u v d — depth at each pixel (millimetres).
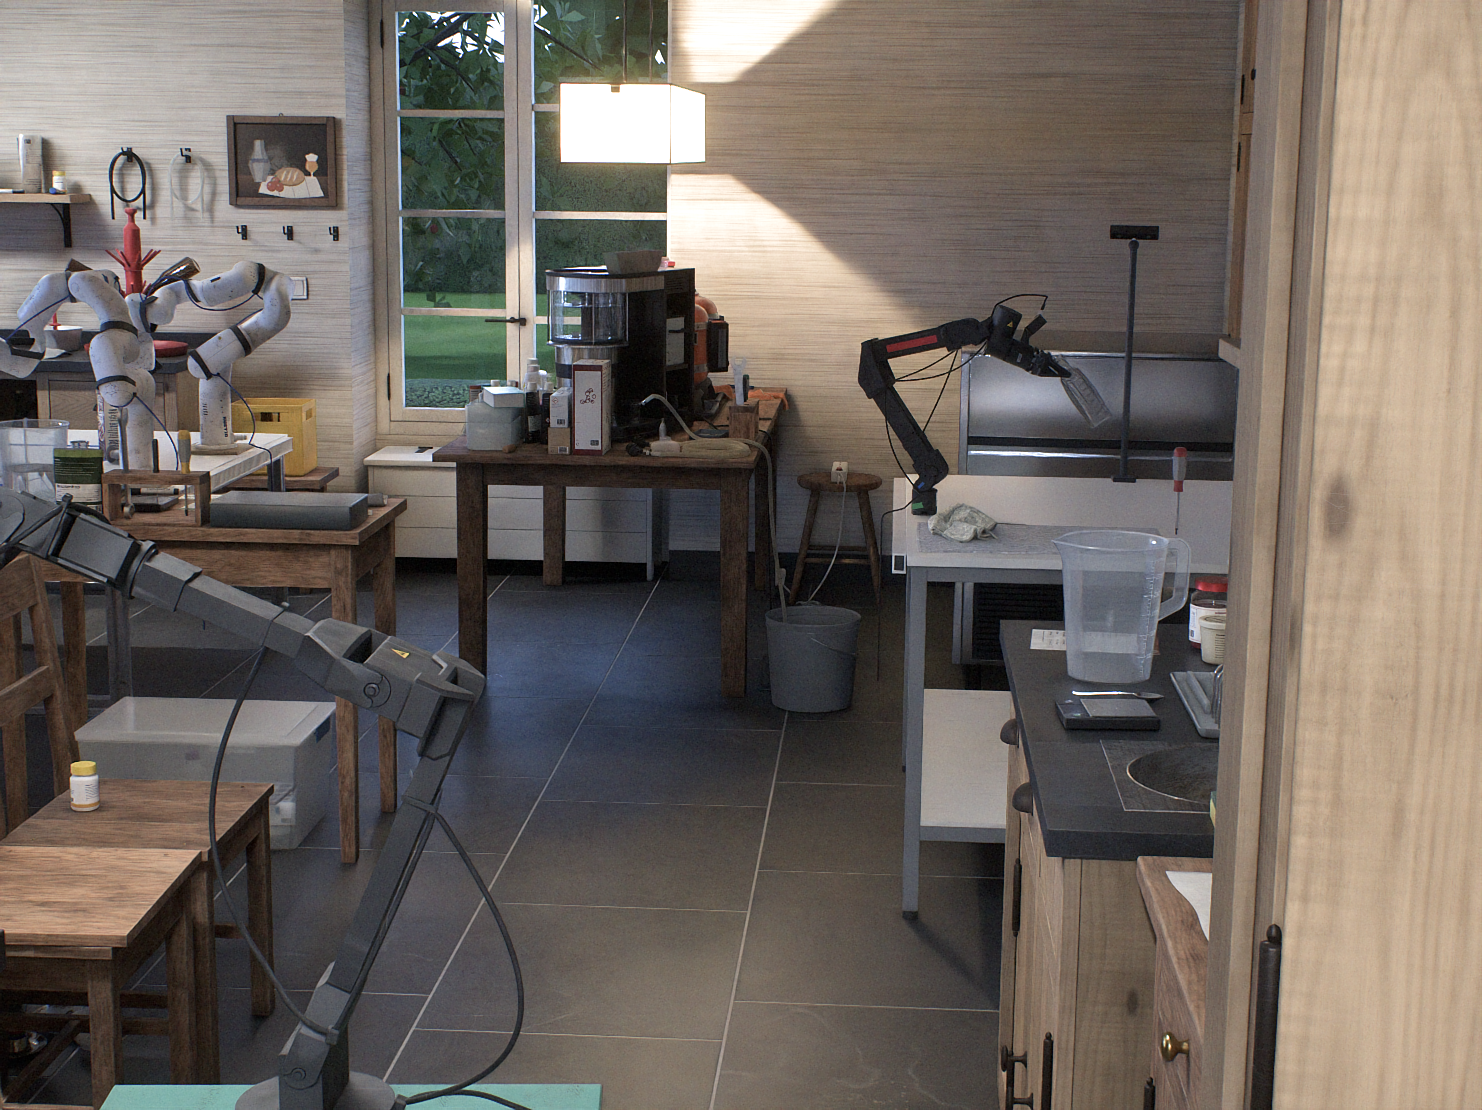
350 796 5080
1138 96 8066
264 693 6687
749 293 8303
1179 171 8106
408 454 8624
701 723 6392
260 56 8267
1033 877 3140
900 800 5654
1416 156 1033
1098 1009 2666
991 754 5256
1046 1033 2728
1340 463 1066
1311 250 1102
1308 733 1094
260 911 4172
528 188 8678
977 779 5045
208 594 1599
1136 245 5591
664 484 6597
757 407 6824
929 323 8276
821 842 5303
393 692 1581
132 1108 1865
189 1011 3716
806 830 5395
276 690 6725
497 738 6206
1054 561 4592
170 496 5273
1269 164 1154
